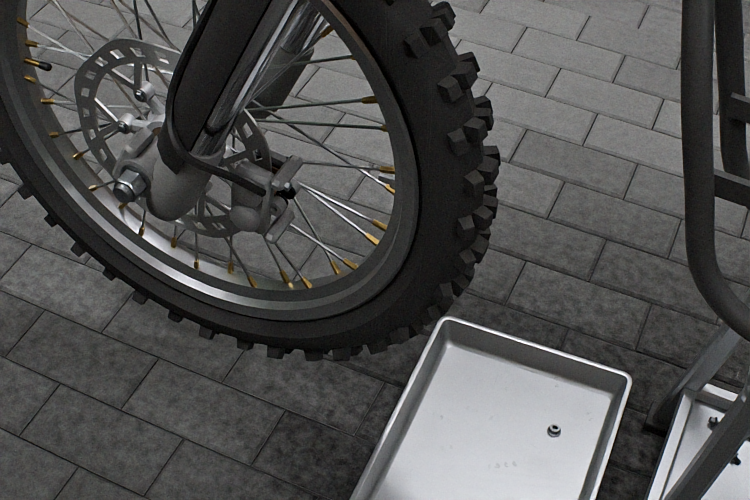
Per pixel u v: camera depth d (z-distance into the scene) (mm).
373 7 942
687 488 1019
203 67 938
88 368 1465
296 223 1674
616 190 1749
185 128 998
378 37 957
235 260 1617
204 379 1458
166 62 1075
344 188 1734
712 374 1273
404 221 1111
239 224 1129
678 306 1574
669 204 1728
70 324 1519
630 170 1785
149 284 1390
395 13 946
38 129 1313
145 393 1438
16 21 1205
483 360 1490
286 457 1375
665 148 1828
